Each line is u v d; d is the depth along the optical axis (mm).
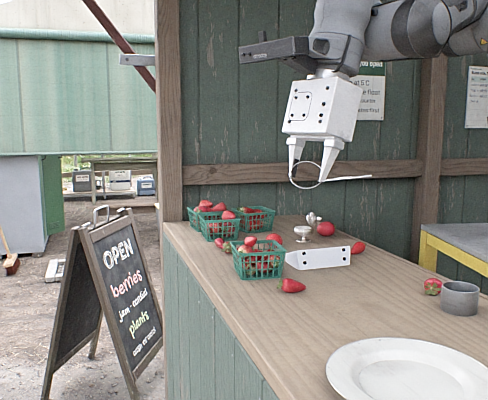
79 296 2079
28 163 4099
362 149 1849
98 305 2328
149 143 4280
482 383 581
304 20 1695
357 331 766
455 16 780
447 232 1354
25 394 2109
